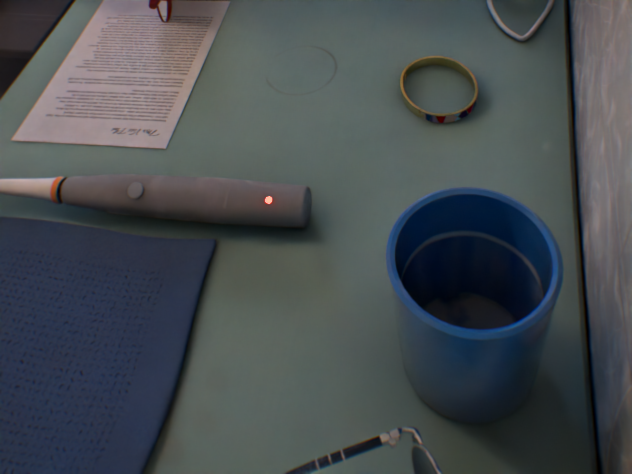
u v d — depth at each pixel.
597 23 0.409
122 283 0.421
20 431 0.367
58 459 0.355
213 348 0.388
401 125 0.488
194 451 0.352
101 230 0.448
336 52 0.553
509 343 0.275
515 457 0.332
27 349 0.399
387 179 0.456
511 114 0.483
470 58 0.529
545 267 0.305
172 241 0.436
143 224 0.455
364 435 0.347
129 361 0.385
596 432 0.344
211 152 0.493
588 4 0.453
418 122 0.488
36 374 0.387
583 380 0.353
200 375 0.378
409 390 0.359
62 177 0.463
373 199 0.446
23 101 0.557
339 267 0.414
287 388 0.367
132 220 0.458
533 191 0.435
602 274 0.343
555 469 0.327
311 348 0.381
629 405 0.276
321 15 0.590
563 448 0.333
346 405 0.357
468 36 0.547
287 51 0.562
